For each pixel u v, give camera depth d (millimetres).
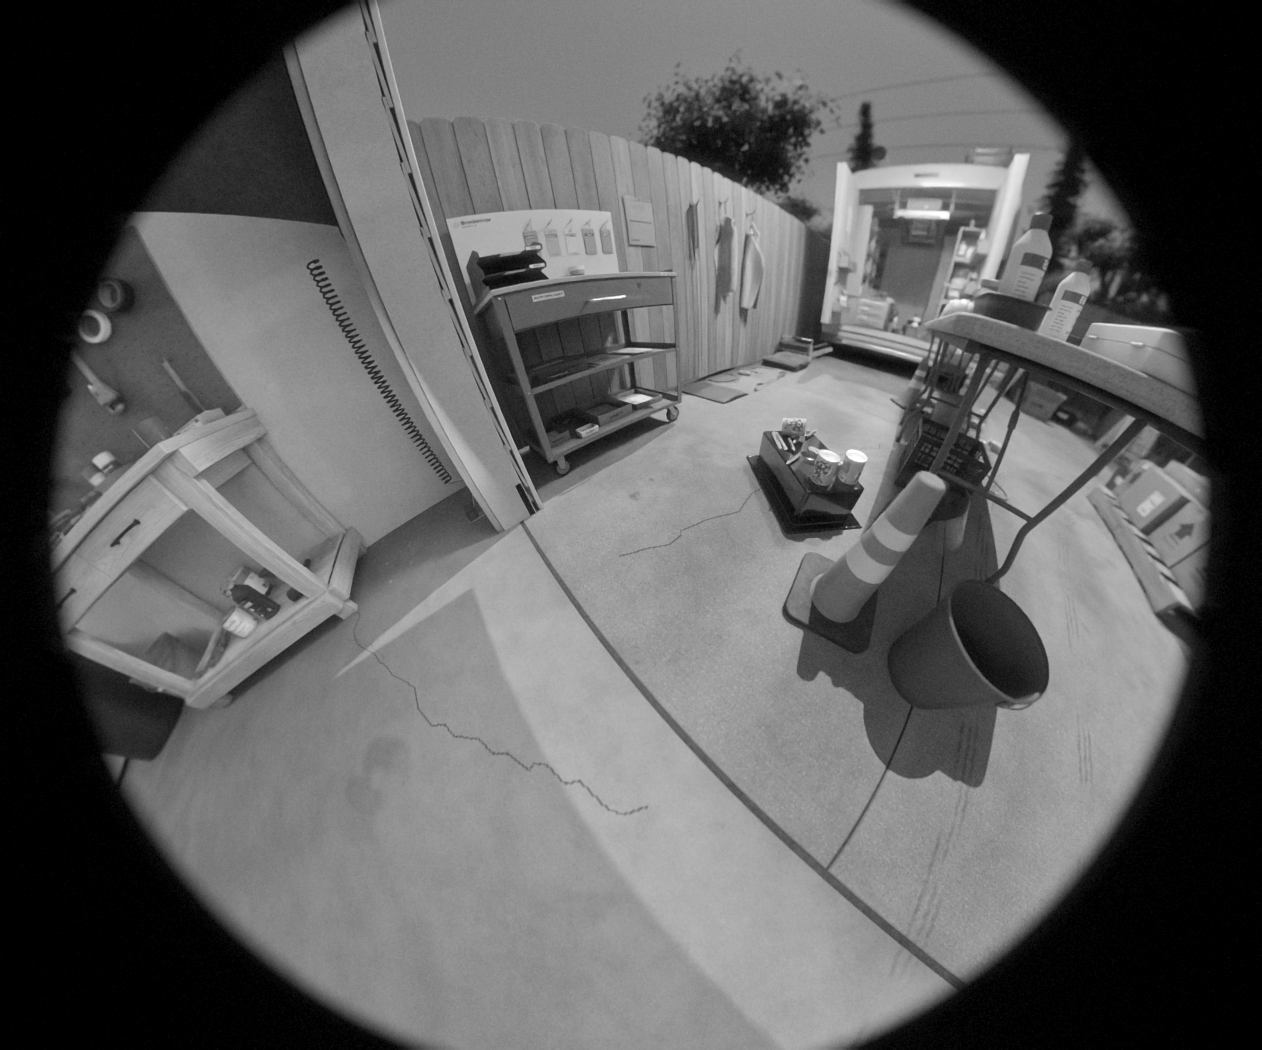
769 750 394
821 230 9400
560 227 878
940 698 281
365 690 533
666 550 845
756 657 553
